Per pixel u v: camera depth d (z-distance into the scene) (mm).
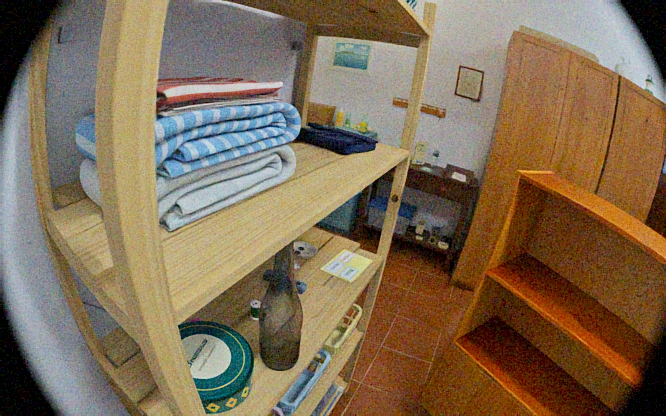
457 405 1027
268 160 507
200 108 342
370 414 1347
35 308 370
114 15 121
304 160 696
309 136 831
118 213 167
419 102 904
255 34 784
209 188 410
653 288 585
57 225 298
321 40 2817
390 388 1518
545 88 1709
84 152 329
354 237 2959
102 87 141
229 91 372
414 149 2612
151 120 170
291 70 1008
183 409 267
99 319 552
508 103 1868
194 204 373
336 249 1120
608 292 758
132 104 152
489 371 916
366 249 2865
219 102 375
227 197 437
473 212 2400
